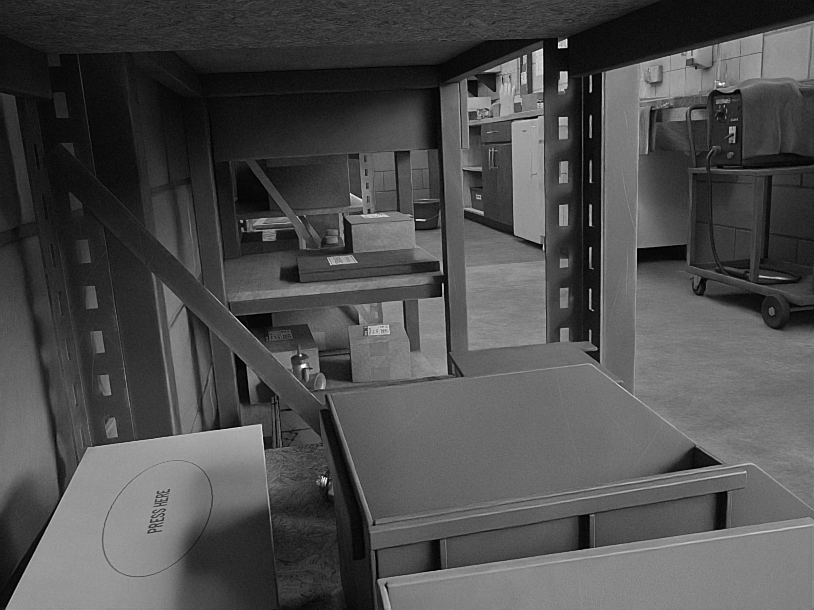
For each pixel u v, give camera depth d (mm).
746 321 2715
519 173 4956
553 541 279
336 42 558
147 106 1181
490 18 488
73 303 581
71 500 413
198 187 1326
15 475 501
